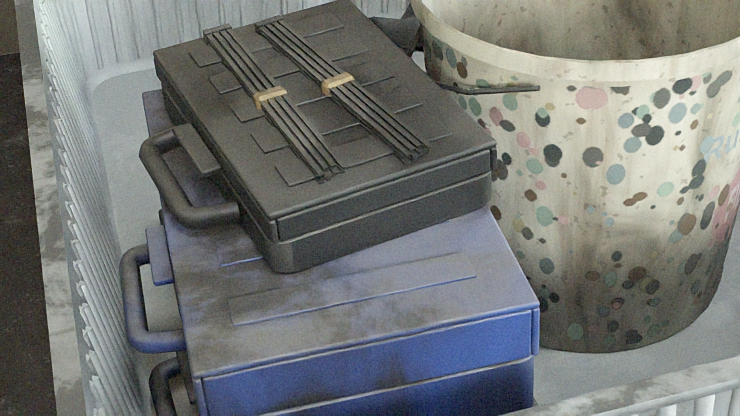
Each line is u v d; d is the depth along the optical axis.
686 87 0.804
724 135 0.854
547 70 0.793
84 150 1.095
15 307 1.056
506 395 0.757
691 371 0.710
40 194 0.889
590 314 0.933
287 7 1.365
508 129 0.846
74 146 1.041
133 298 0.838
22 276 1.089
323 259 0.754
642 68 0.781
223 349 0.705
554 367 0.953
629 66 0.781
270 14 1.365
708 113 0.828
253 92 0.811
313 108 0.807
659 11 1.017
